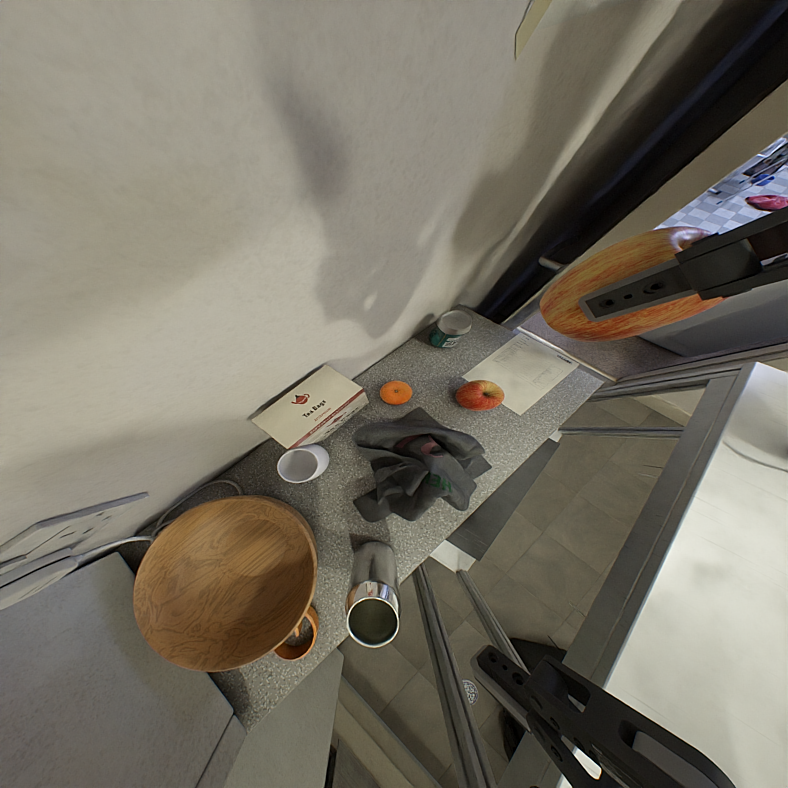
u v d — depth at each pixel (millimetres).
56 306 80
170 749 220
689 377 499
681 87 297
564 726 92
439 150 132
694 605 295
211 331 132
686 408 1160
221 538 333
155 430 175
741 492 339
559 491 1145
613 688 270
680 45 209
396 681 917
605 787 85
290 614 267
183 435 207
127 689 234
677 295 89
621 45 158
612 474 1167
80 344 95
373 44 78
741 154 192
